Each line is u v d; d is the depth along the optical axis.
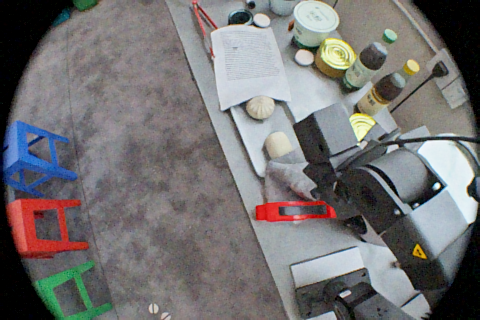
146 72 1.528
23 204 0.861
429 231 0.139
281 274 0.489
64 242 1.055
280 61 0.625
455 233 0.134
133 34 1.618
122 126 1.423
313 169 0.361
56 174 1.176
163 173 1.351
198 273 1.216
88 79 1.512
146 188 1.327
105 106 1.458
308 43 0.601
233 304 1.179
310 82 0.612
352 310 0.321
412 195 0.163
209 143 1.405
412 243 0.145
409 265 0.153
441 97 0.525
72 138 1.397
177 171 1.356
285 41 0.646
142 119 1.437
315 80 0.614
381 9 0.589
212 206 1.309
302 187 0.480
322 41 0.594
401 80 0.449
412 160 0.170
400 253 0.162
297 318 0.465
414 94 0.614
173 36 1.612
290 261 0.496
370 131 0.296
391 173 0.166
